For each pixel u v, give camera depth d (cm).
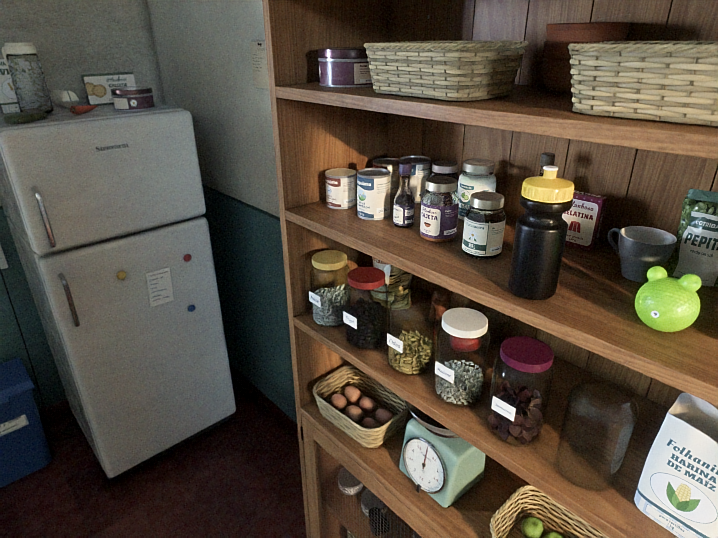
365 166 130.7
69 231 167.9
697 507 68.5
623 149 89.3
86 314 180.5
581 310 73.5
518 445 88.9
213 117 208.6
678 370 60.3
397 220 104.6
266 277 215.9
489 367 109.6
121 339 192.6
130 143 172.1
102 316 184.7
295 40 105.2
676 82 54.4
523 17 95.7
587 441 89.6
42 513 206.5
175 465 228.5
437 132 119.5
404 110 80.3
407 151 128.7
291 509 206.5
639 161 87.9
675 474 69.7
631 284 80.7
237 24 174.4
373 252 97.1
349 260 138.0
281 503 209.1
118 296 186.4
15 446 216.2
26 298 229.1
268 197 194.1
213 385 230.2
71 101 190.1
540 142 100.7
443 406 98.5
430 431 109.9
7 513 206.8
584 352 107.4
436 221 95.4
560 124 61.8
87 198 168.4
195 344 216.4
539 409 88.1
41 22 200.7
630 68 57.0
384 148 133.3
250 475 222.7
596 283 81.2
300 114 111.9
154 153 178.7
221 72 192.5
